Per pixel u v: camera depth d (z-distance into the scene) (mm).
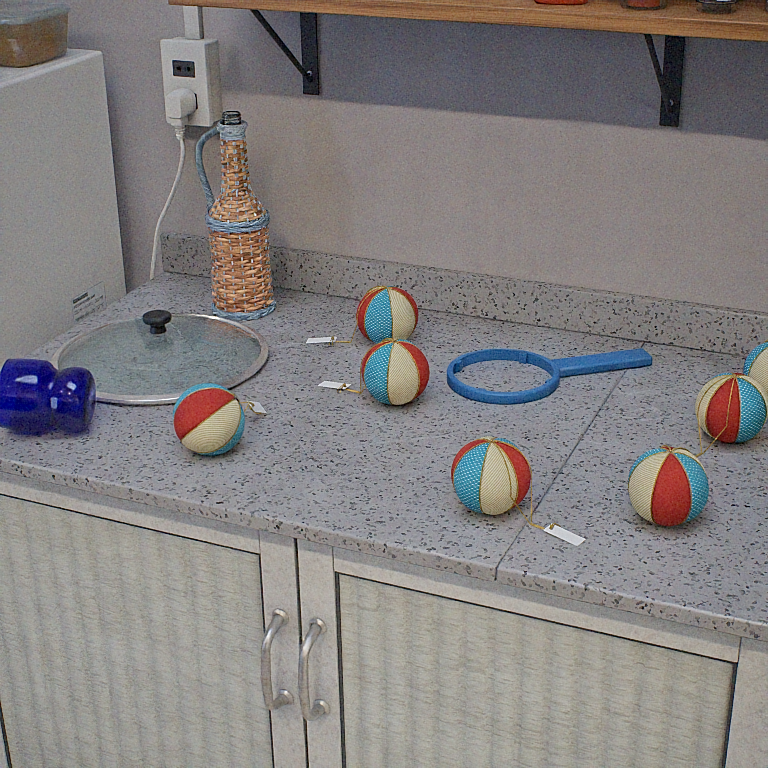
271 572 1463
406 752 1499
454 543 1343
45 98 1822
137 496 1458
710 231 1719
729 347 1749
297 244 1977
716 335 1749
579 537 1347
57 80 1839
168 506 1445
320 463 1500
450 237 1872
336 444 1540
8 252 1801
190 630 1560
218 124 1803
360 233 1927
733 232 1707
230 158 1814
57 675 1686
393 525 1376
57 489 1547
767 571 1288
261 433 1568
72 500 1544
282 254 1970
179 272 2058
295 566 1448
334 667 1481
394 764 1511
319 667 1490
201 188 2006
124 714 1663
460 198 1842
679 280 1762
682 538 1345
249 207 1838
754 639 1220
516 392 1626
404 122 1831
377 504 1415
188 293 1983
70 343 1790
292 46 1854
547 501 1416
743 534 1350
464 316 1886
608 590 1264
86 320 1893
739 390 1485
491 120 1780
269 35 1861
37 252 1859
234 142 1806
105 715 1679
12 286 1820
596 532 1358
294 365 1742
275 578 1465
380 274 1917
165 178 2025
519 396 1624
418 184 1859
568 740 1398
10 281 1815
